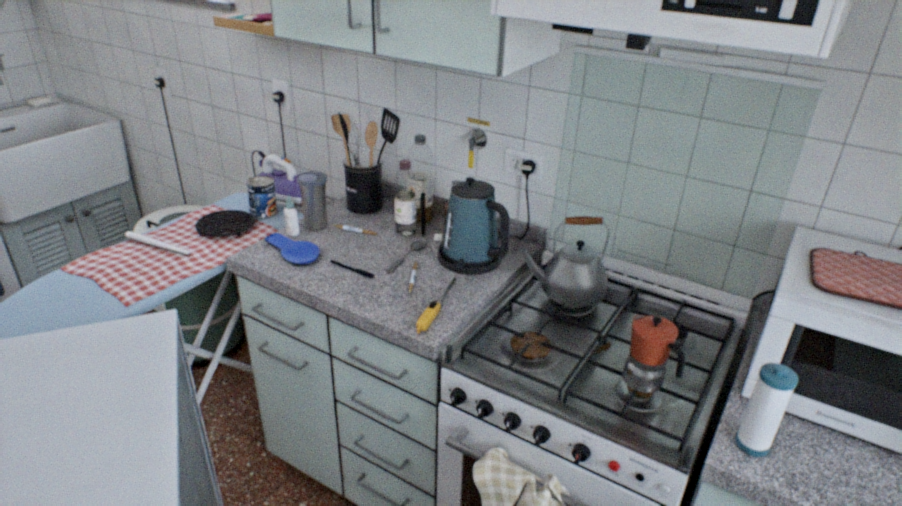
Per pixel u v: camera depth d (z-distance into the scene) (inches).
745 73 53.79
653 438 49.37
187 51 93.87
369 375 64.48
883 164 51.74
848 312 44.23
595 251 63.07
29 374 45.02
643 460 48.16
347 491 77.27
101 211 113.79
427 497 68.20
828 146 53.36
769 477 44.24
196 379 103.31
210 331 102.75
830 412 47.28
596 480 51.37
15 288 102.46
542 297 66.24
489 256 66.46
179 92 99.15
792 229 57.77
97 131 106.77
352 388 67.21
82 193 108.14
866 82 50.03
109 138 108.99
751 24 36.86
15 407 42.18
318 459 77.85
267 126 91.20
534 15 43.76
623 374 52.66
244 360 107.74
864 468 45.16
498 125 70.08
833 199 54.86
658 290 64.93
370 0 56.72
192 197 109.76
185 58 94.82
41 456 38.65
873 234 54.32
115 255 71.57
